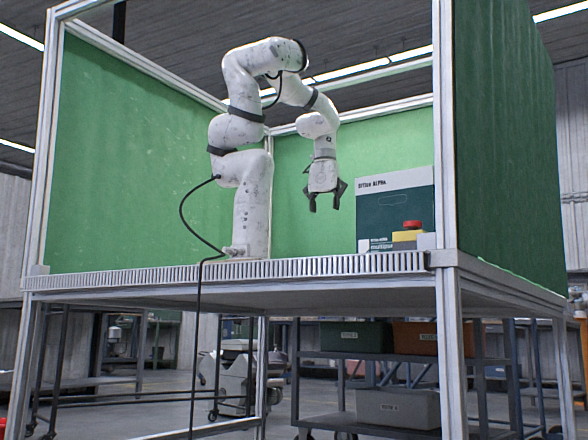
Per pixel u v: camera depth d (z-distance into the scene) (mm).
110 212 2170
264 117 1552
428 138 2607
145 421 4205
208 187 2660
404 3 7001
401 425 2686
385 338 2826
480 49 1389
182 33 7757
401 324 2757
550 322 5393
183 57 8412
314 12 7191
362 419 2790
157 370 10792
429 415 2653
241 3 7020
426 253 1147
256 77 8948
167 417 4416
